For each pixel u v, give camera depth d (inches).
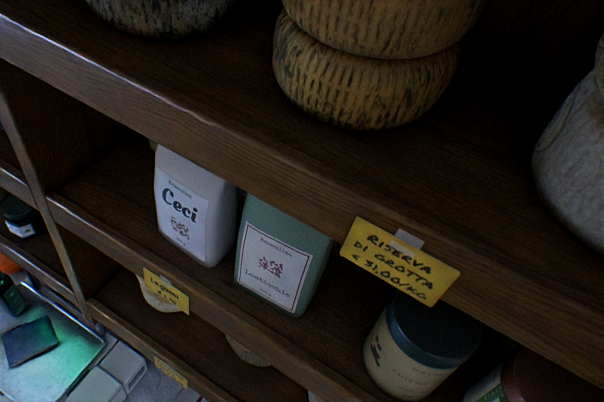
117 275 38.36
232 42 18.23
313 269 20.37
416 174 14.50
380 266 14.38
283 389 33.74
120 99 16.62
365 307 24.45
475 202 13.96
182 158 21.35
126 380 49.46
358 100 13.94
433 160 14.94
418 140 15.48
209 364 34.43
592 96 12.27
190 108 14.97
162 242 25.99
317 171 13.64
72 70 17.14
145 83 15.55
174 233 24.84
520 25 17.33
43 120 24.25
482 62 18.55
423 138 15.56
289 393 33.60
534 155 14.53
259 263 21.72
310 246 19.55
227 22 19.07
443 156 15.09
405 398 21.41
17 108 22.56
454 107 16.69
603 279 12.62
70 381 48.41
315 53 13.88
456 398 21.99
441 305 19.41
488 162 15.07
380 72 13.57
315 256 19.80
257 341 23.21
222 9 17.79
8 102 21.99
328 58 13.73
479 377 22.68
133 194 27.95
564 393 17.61
